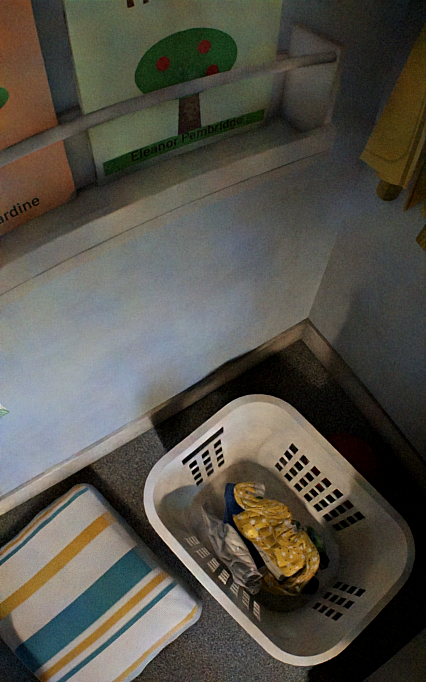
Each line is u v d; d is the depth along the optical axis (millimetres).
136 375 856
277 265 840
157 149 423
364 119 611
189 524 983
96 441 993
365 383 1078
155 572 862
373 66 516
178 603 827
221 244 676
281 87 456
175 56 340
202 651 851
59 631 775
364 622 662
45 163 356
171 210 405
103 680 731
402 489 1044
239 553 834
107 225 370
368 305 914
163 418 1100
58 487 1021
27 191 368
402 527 747
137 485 1035
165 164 438
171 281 677
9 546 875
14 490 924
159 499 800
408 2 431
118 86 335
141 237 556
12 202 366
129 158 412
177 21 308
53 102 334
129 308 666
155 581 845
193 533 965
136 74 335
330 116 433
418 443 984
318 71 396
